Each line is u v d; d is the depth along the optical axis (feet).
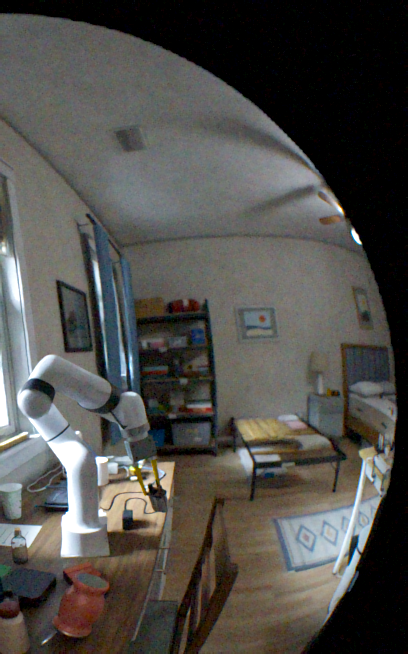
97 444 8.326
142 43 1.742
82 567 2.502
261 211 7.976
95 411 2.869
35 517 3.776
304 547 4.529
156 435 12.966
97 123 5.059
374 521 1.266
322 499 5.916
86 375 2.726
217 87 2.333
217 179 6.670
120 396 2.807
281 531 5.543
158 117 4.436
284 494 7.152
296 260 9.608
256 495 7.713
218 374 12.602
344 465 6.980
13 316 5.158
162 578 4.057
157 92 3.508
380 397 6.159
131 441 2.801
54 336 6.169
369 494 4.327
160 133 5.068
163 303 12.656
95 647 1.677
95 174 7.445
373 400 6.432
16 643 1.707
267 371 11.410
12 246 4.978
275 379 11.249
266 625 3.147
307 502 6.189
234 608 3.967
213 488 8.986
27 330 5.107
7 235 4.986
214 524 2.507
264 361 11.425
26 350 5.162
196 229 11.065
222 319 12.142
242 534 6.117
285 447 10.680
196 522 7.308
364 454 2.778
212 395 12.740
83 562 2.713
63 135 5.624
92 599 1.762
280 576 4.146
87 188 8.312
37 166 6.208
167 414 12.579
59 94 4.119
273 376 11.285
